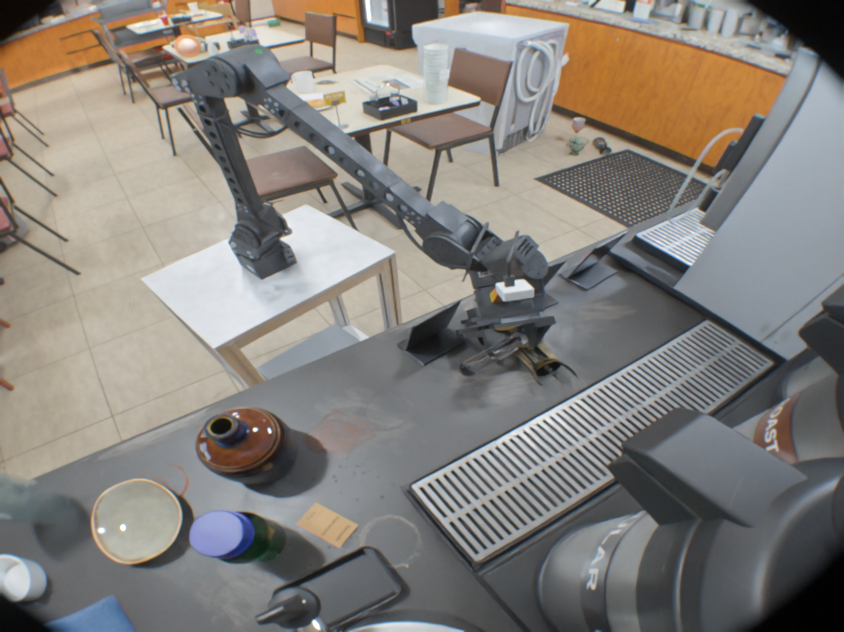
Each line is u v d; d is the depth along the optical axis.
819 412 0.283
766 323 0.644
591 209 2.391
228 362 0.923
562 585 0.327
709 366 0.662
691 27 2.290
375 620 0.407
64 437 1.556
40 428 1.583
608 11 2.476
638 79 2.532
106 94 4.218
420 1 4.207
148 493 0.560
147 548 0.510
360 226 2.361
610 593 0.236
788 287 0.583
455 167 2.746
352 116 1.718
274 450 0.508
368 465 0.595
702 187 2.513
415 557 0.511
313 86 1.933
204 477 0.589
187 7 4.972
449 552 0.513
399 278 2.072
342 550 0.519
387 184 0.596
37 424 1.595
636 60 2.457
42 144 3.435
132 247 2.329
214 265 1.033
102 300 2.055
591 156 2.799
